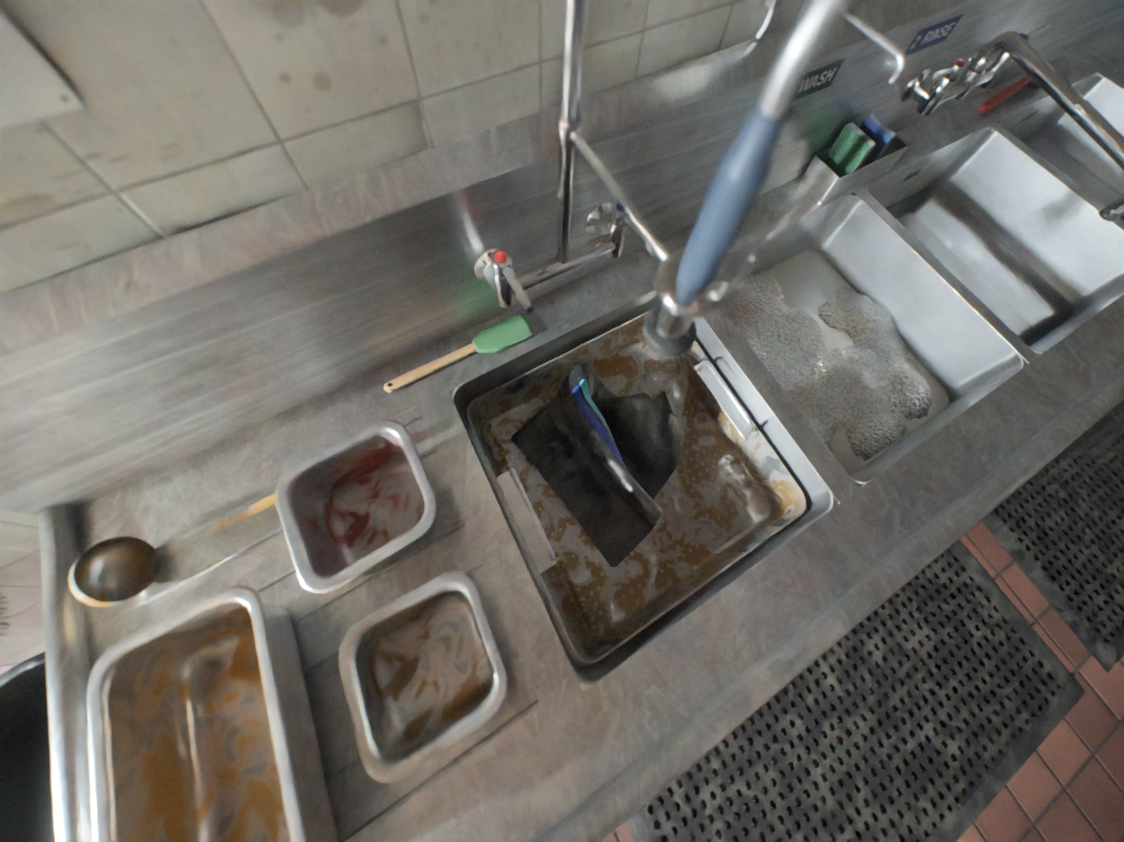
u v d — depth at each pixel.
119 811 0.398
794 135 0.789
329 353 0.609
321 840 0.431
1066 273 1.010
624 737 0.519
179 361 0.495
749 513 0.760
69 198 0.368
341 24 0.372
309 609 0.556
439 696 0.521
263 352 0.548
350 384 0.683
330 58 0.386
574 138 0.453
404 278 0.573
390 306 0.599
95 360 0.444
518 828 0.481
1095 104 1.164
